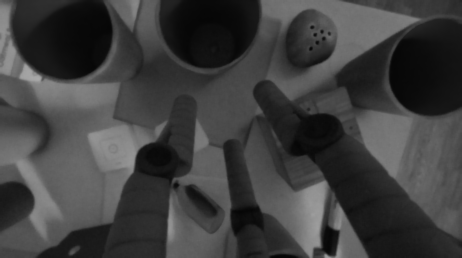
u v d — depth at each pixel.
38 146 0.253
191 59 0.252
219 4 0.213
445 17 0.169
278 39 0.262
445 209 1.078
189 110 0.084
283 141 0.063
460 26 0.173
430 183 1.064
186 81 0.265
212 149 0.275
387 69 0.172
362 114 0.273
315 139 0.052
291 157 0.212
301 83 0.268
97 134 0.255
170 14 0.185
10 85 0.263
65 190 0.277
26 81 0.263
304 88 0.268
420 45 0.207
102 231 0.257
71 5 0.196
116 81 0.227
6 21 0.224
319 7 0.259
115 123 0.270
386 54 0.174
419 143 1.042
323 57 0.237
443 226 1.087
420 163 1.053
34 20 0.181
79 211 0.280
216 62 0.256
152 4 0.256
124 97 0.266
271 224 0.242
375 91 0.190
